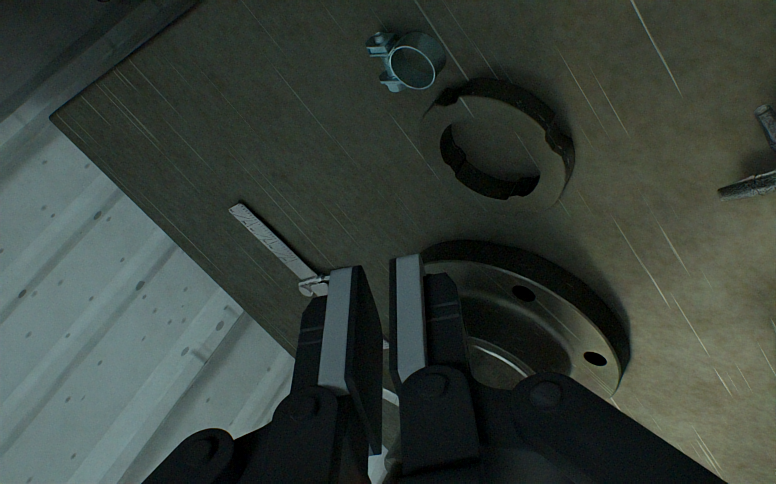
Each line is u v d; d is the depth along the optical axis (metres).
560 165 0.276
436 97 0.295
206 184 0.456
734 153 0.248
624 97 0.253
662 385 0.376
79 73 0.547
